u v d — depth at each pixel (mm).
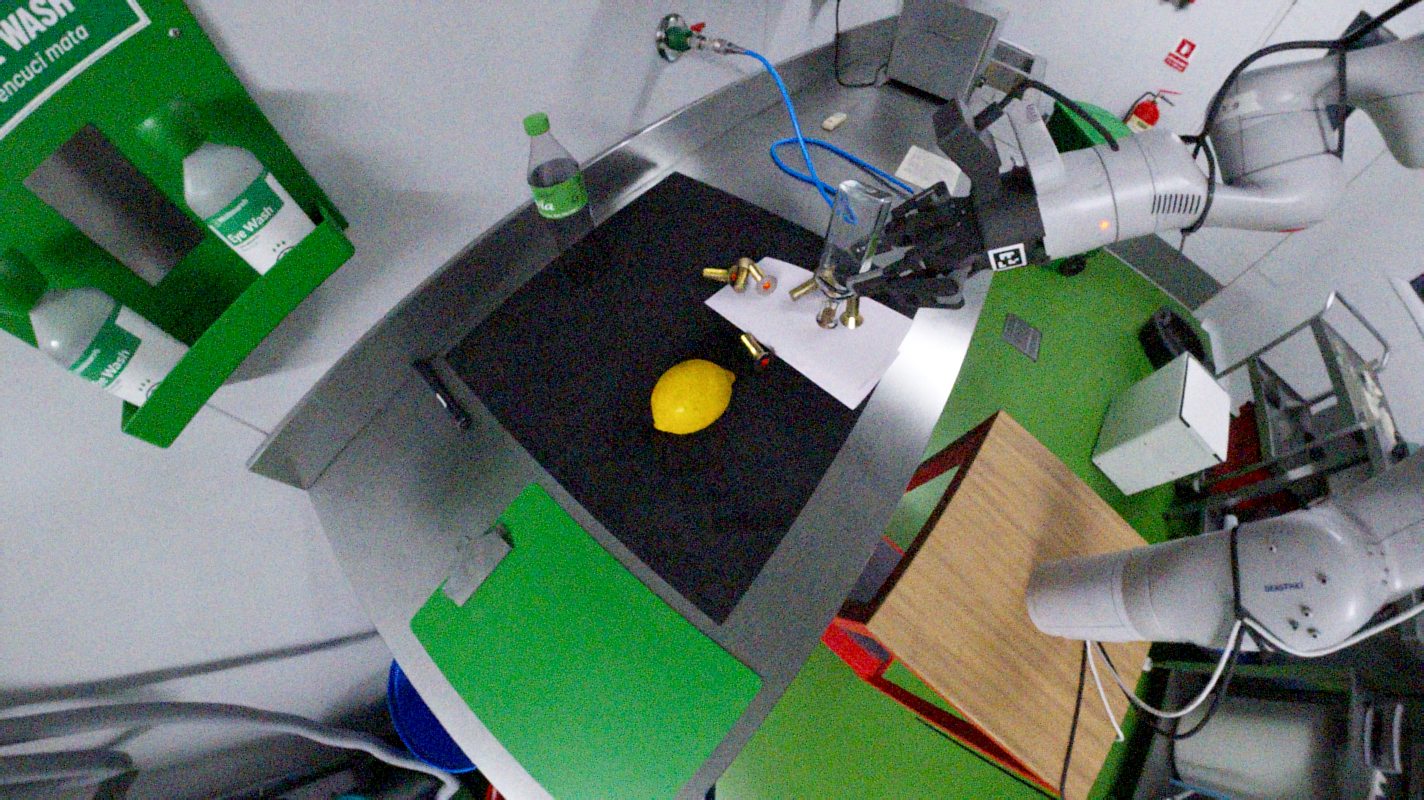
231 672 352
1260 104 94
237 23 146
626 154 599
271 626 412
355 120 275
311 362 358
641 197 656
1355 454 423
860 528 387
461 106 359
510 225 499
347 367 389
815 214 630
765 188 666
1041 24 1346
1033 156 173
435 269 454
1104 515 399
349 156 290
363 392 424
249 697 391
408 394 470
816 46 870
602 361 490
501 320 527
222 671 336
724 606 353
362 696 698
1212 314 1566
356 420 431
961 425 1367
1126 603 230
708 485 413
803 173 693
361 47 239
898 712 914
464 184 423
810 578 365
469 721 288
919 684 950
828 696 954
